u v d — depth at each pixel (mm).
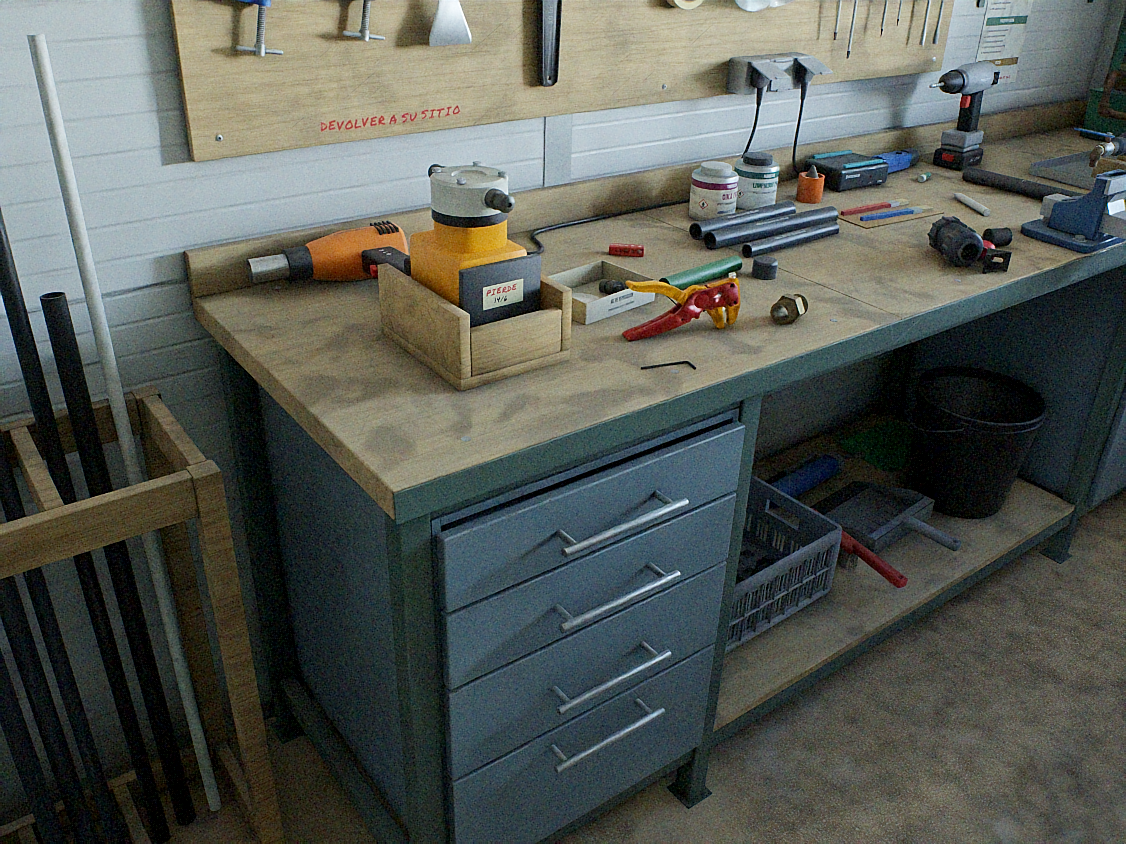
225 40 1337
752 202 1928
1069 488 2374
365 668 1468
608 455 1253
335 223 1567
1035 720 1969
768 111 2065
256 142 1422
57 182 1303
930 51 2276
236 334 1349
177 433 1304
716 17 1846
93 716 1676
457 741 1272
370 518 1273
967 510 2292
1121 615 2268
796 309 1422
